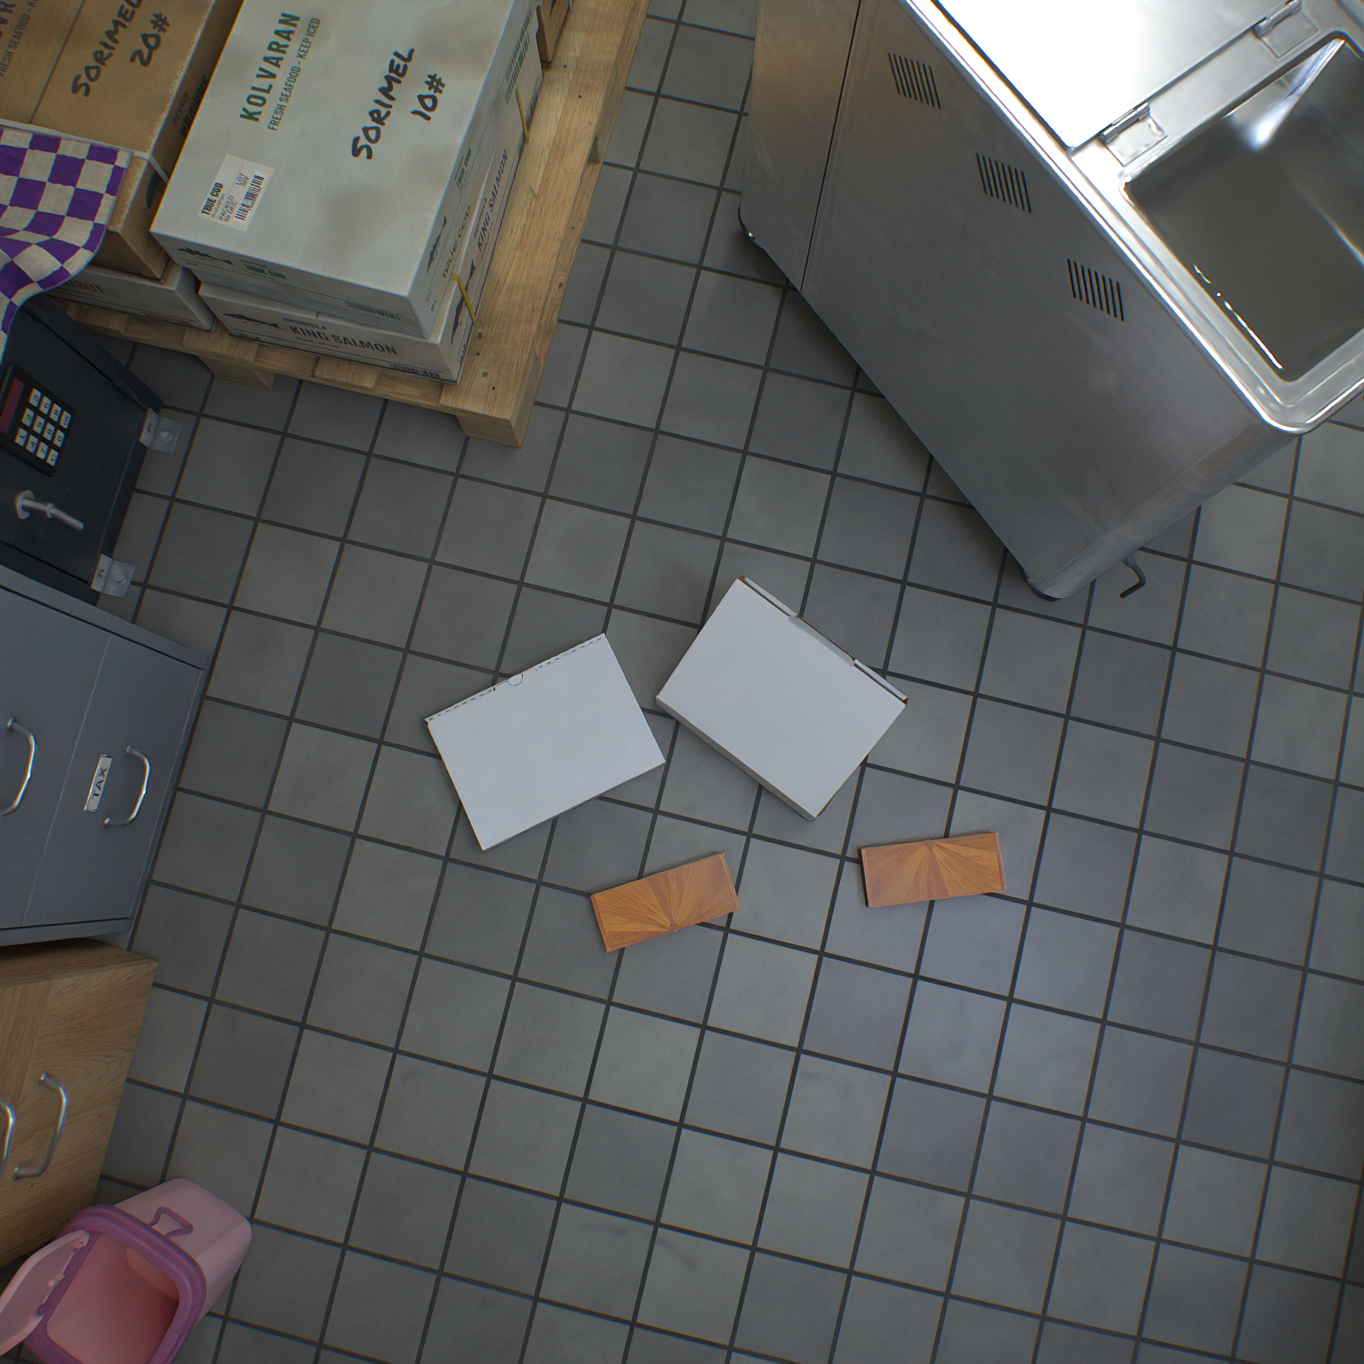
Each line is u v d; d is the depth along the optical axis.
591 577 2.049
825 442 2.089
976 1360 1.857
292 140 1.667
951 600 2.047
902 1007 1.942
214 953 1.947
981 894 1.971
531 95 1.979
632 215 2.153
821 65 1.460
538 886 1.968
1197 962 1.956
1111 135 1.215
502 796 1.951
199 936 1.951
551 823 1.984
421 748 2.001
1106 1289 1.875
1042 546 1.808
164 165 1.706
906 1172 1.902
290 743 2.001
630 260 2.139
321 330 1.838
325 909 1.959
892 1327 1.865
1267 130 1.336
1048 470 1.635
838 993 1.945
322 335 1.857
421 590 2.043
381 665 2.023
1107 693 2.024
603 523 2.063
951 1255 1.882
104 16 1.696
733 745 1.888
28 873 1.593
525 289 1.981
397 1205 1.888
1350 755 2.011
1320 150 1.333
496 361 1.961
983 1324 1.866
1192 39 1.232
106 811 1.776
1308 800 1.998
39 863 1.620
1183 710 2.021
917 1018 1.940
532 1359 1.853
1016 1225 1.890
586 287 2.130
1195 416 1.263
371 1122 1.908
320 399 2.095
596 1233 1.884
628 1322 1.863
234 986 1.939
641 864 1.975
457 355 1.906
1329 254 1.313
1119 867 1.979
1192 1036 1.937
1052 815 1.992
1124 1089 1.924
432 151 1.665
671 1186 1.896
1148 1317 1.868
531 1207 1.889
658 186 2.162
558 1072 1.922
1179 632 2.041
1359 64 1.247
